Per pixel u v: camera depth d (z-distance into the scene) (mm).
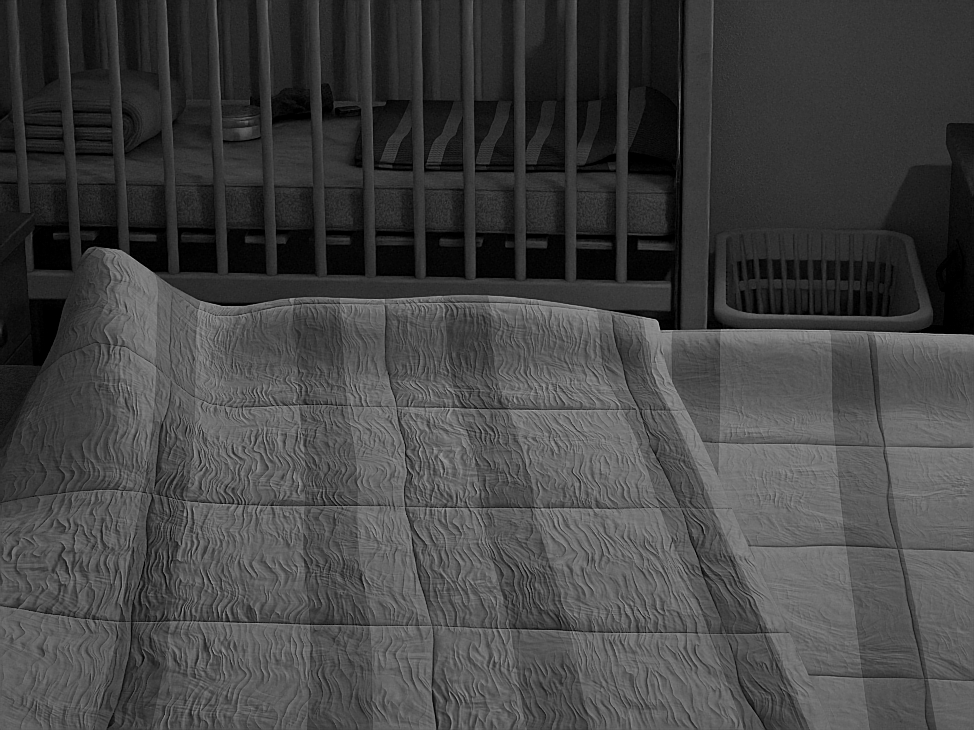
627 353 2411
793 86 4269
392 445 2198
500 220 3731
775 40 4246
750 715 1690
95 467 2121
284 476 2129
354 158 3863
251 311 2532
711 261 4383
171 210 3748
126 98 3877
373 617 1851
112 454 2139
